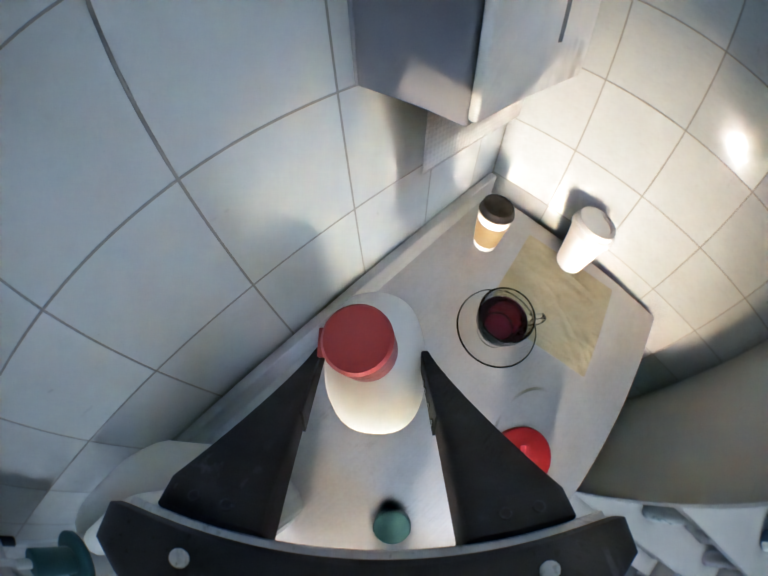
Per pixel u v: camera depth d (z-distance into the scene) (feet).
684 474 0.892
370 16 0.494
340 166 0.912
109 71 0.265
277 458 0.272
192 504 0.190
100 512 0.394
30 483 0.381
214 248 0.740
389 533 0.959
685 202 0.981
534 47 0.475
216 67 0.426
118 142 0.369
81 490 0.653
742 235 0.740
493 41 0.377
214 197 0.642
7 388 0.301
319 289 1.309
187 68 0.382
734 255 0.829
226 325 0.971
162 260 0.620
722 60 0.388
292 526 1.029
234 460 0.255
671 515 1.226
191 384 0.991
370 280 1.497
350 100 0.747
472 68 0.452
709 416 0.981
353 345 0.384
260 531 0.187
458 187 1.720
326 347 0.386
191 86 0.416
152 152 0.444
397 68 0.574
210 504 0.196
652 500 0.991
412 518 1.054
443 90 0.539
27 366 0.358
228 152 0.592
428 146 0.799
